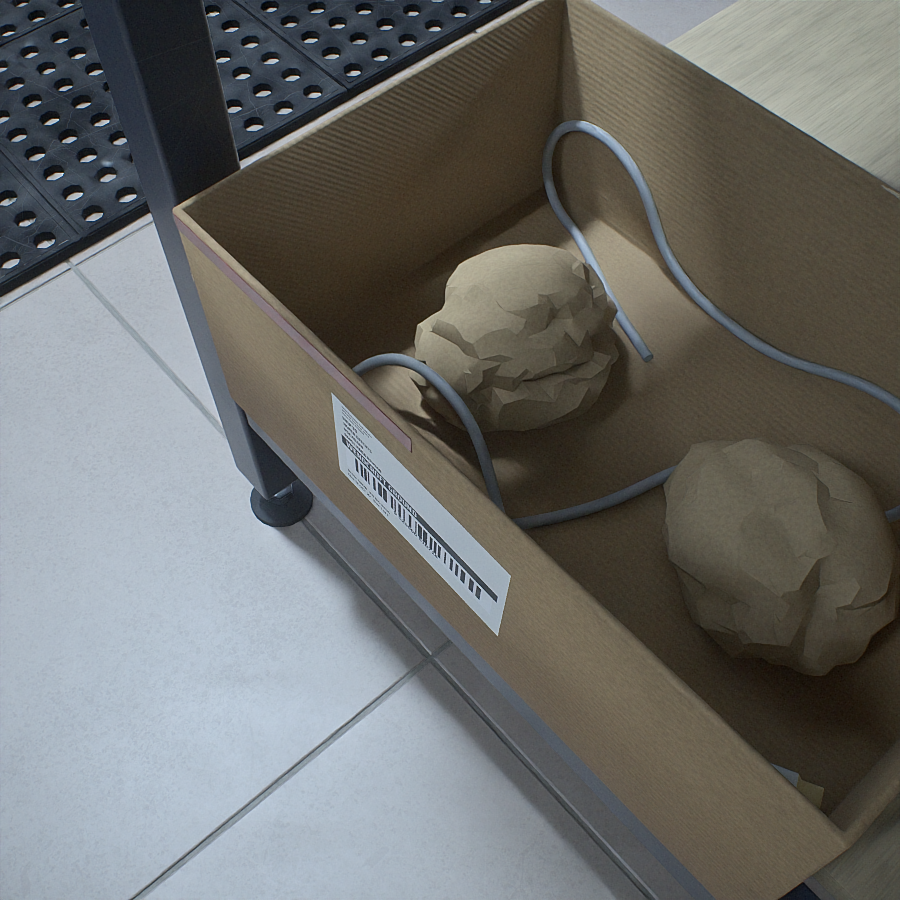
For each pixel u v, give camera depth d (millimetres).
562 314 550
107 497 813
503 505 565
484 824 676
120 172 991
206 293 527
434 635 748
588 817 678
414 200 611
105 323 908
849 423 590
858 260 530
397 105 547
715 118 549
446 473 413
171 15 442
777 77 766
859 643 489
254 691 727
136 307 917
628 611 531
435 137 586
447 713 717
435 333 559
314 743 707
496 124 617
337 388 455
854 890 465
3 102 1049
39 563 783
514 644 473
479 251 665
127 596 767
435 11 1118
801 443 584
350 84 1055
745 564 485
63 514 805
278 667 736
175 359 885
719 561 491
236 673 734
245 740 708
